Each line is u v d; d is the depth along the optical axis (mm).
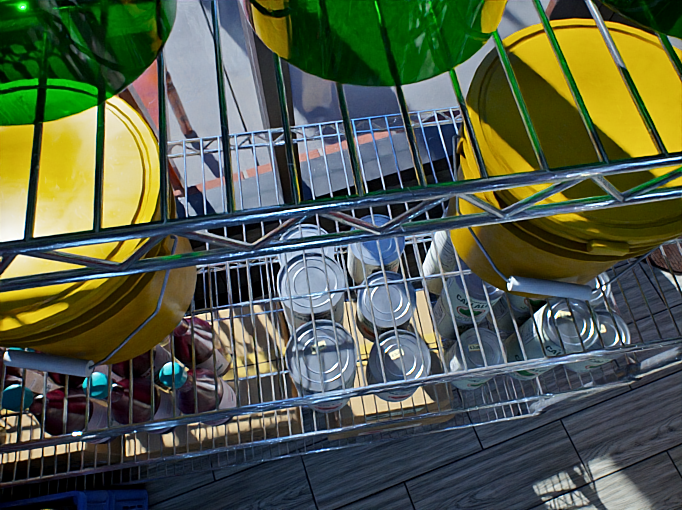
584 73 475
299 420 1173
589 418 1551
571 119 455
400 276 914
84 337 461
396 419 929
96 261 192
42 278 197
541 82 470
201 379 751
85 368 490
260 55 834
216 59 205
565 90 468
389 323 882
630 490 1473
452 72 203
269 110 955
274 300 599
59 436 535
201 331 792
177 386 676
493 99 462
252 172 1392
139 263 200
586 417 1552
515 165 434
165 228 175
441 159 1347
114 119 449
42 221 410
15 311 380
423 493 1464
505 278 535
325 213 184
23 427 1061
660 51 486
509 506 1453
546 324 768
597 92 468
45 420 725
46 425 736
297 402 553
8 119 448
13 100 456
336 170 1325
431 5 217
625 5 1043
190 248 592
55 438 534
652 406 1567
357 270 977
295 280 785
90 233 174
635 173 432
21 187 422
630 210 418
